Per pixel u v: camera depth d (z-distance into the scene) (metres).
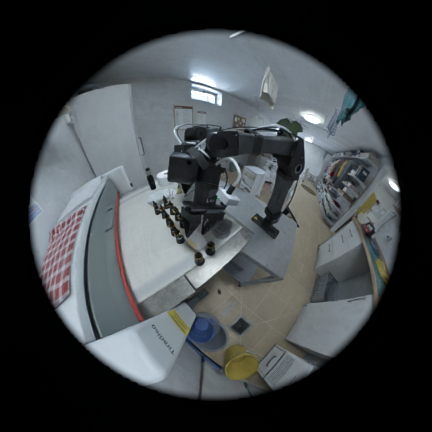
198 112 1.217
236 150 0.170
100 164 0.482
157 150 1.296
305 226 1.485
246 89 0.822
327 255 0.742
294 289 0.746
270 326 0.490
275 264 0.364
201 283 0.238
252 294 0.781
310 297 0.610
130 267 0.228
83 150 0.266
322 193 2.263
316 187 3.289
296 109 0.880
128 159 0.706
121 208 0.412
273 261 0.375
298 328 0.329
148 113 0.754
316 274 0.813
